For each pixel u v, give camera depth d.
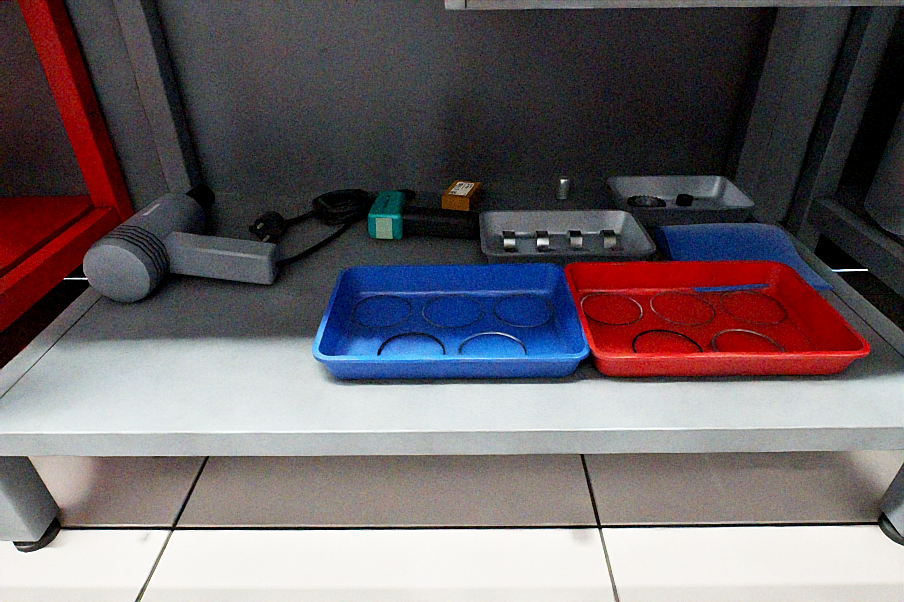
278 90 0.865
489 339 0.577
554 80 0.855
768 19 0.775
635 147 0.910
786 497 0.611
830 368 0.511
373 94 0.867
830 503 0.603
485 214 0.762
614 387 0.513
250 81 0.858
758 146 0.852
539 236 0.740
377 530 0.585
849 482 0.626
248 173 0.937
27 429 0.479
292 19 0.811
